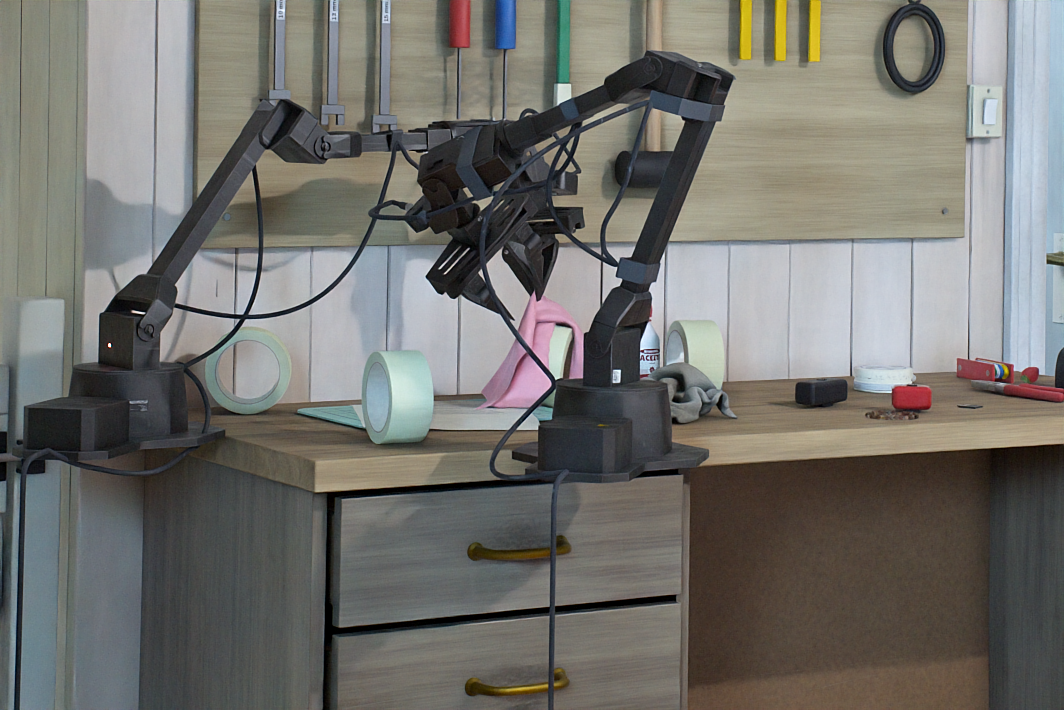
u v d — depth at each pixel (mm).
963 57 3985
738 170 3779
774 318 3837
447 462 2946
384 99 3461
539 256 3085
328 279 3470
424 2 3516
